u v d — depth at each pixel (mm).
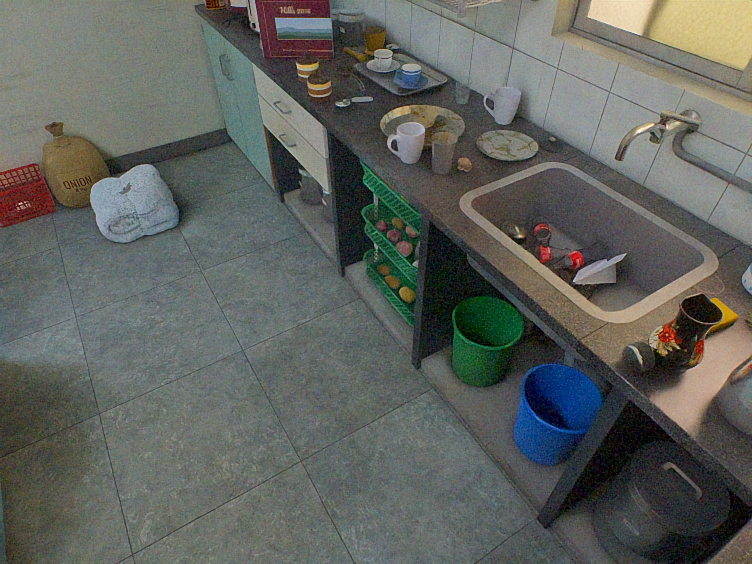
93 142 2833
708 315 911
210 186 2896
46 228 2627
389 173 1487
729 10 1165
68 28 2458
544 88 1609
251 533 1540
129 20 2572
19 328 2137
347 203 2077
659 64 1338
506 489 1631
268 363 1997
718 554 743
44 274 2376
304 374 1958
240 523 1561
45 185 2639
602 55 1400
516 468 1620
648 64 1353
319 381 1935
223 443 1753
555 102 1592
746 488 817
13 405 1869
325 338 2086
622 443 1317
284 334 2103
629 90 1362
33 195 2609
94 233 2595
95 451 1736
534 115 1688
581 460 1240
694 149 1271
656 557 1309
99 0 2456
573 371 1575
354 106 1804
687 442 888
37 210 2669
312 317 2170
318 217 2580
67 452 1734
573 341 1050
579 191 1479
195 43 2802
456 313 1761
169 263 2425
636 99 1355
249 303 2232
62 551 1508
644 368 946
